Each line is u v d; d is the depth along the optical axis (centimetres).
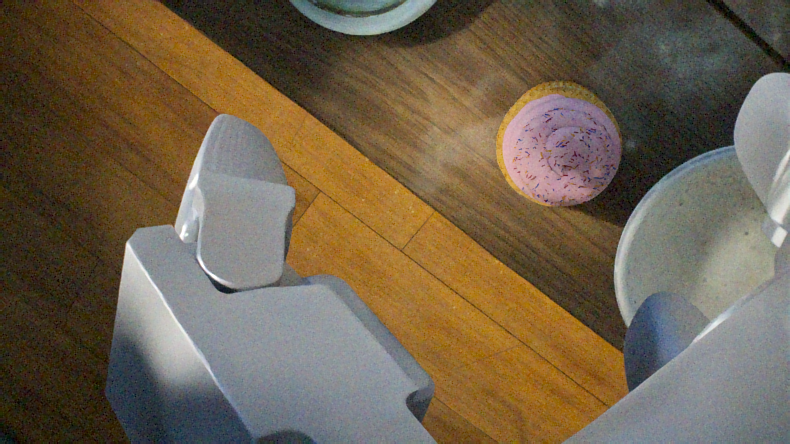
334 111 48.3
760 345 7.6
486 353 144.2
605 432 7.2
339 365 9.9
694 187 43.1
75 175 145.4
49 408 165.9
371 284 143.1
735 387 7.2
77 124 141.8
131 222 146.8
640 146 46.0
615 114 45.6
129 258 10.6
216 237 11.3
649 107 45.2
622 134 45.9
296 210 140.6
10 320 159.5
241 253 11.1
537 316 140.1
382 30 43.8
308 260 143.5
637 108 45.3
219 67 133.9
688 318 19.0
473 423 149.7
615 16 43.8
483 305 141.0
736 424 6.9
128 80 137.3
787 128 15.5
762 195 16.0
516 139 42.8
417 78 46.8
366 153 48.9
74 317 156.4
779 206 15.6
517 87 46.0
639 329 19.6
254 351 9.7
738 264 45.0
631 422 7.2
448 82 46.6
